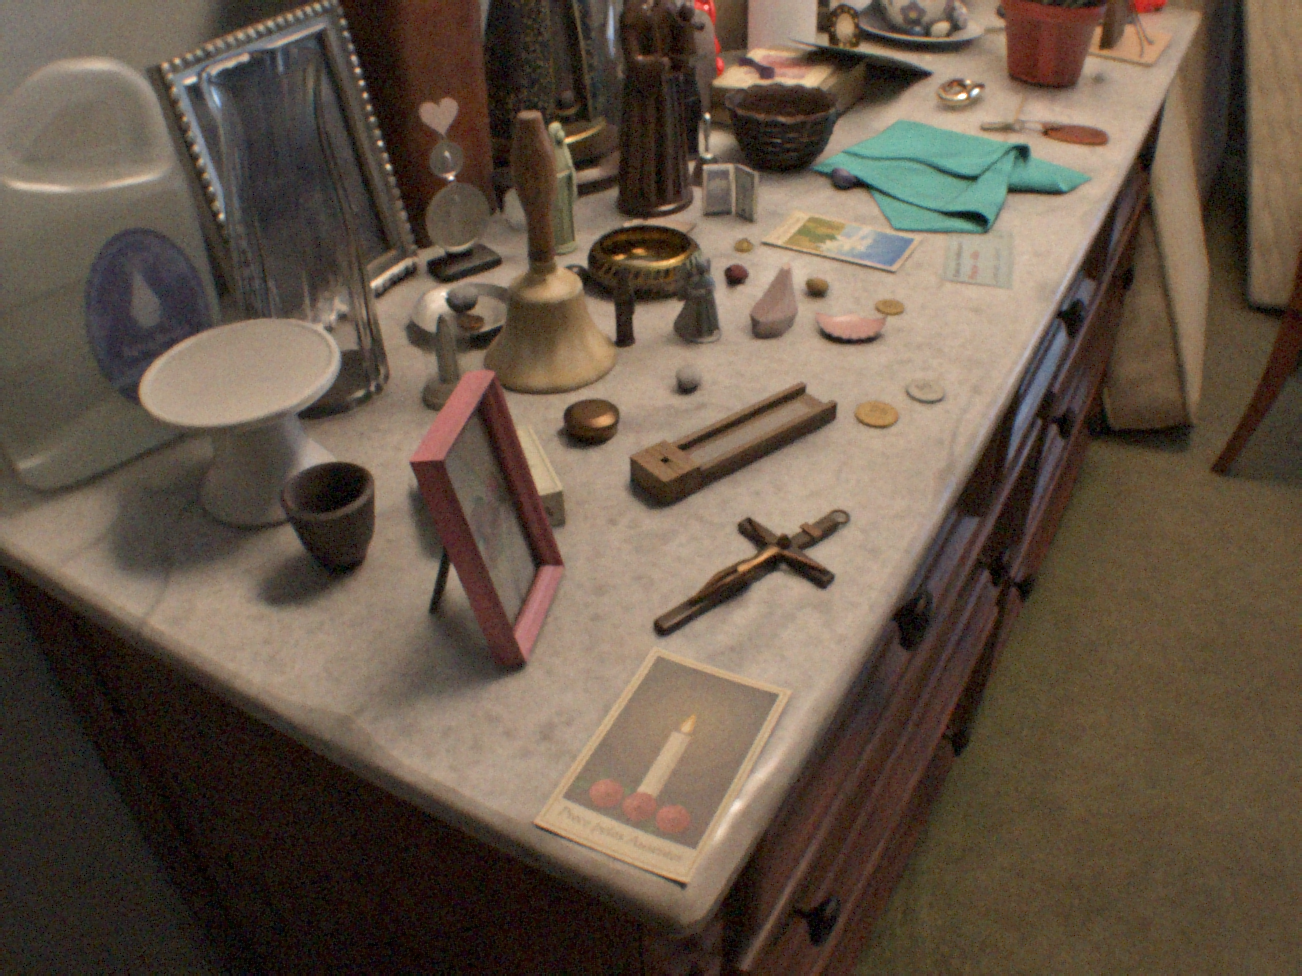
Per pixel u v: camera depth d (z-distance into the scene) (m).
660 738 0.447
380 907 0.640
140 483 0.593
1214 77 2.664
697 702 0.462
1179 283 1.802
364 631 0.500
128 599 0.517
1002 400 0.650
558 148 0.764
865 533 0.550
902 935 1.211
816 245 0.815
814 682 0.471
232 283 0.656
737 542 0.547
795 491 0.579
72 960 0.824
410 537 0.553
